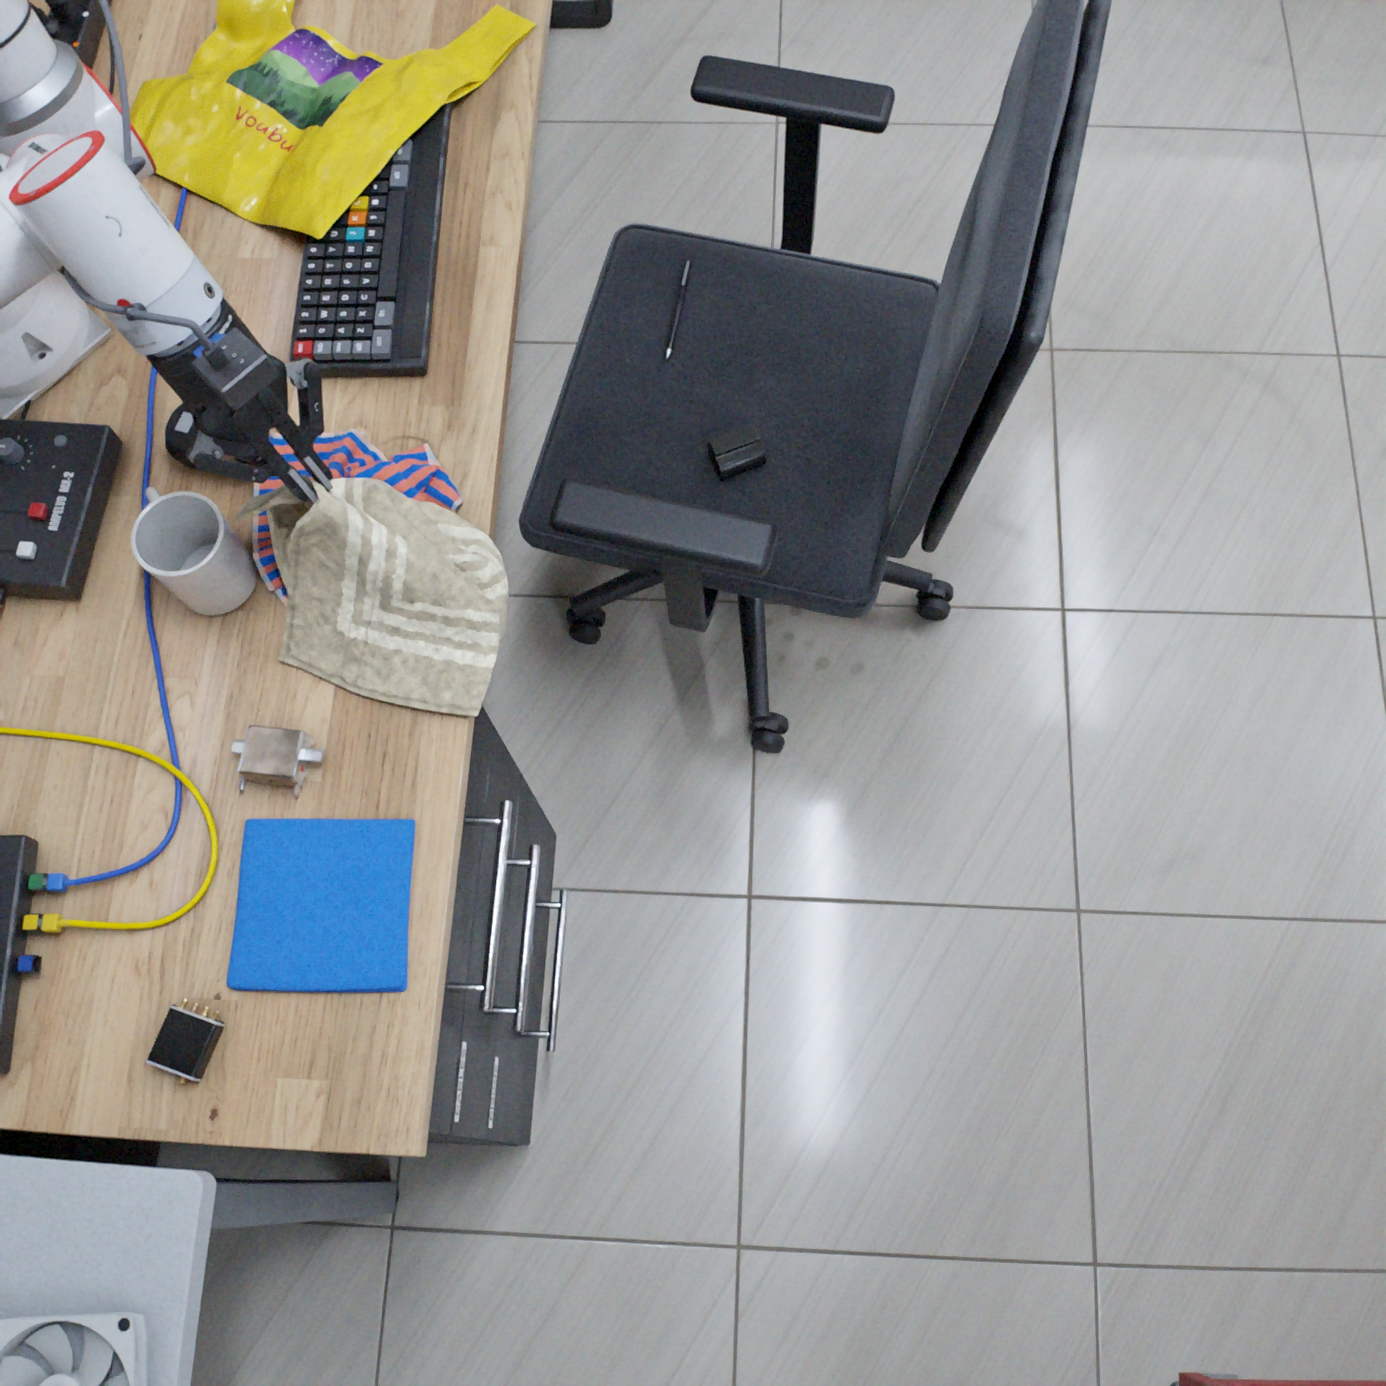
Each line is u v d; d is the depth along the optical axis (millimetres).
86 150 898
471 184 1393
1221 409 2102
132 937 1138
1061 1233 1708
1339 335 2139
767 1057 1797
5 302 1003
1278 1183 1716
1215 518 2040
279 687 1210
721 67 1521
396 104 1388
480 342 1327
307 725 1197
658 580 1935
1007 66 2354
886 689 1969
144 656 1226
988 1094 1770
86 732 1203
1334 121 2287
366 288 1317
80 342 1328
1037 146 1088
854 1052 1795
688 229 2263
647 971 1843
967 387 1102
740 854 1894
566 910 1695
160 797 1179
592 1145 1769
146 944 1135
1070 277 2197
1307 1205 1705
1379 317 2148
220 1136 1079
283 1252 1739
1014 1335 1670
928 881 1869
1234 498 2050
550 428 1624
